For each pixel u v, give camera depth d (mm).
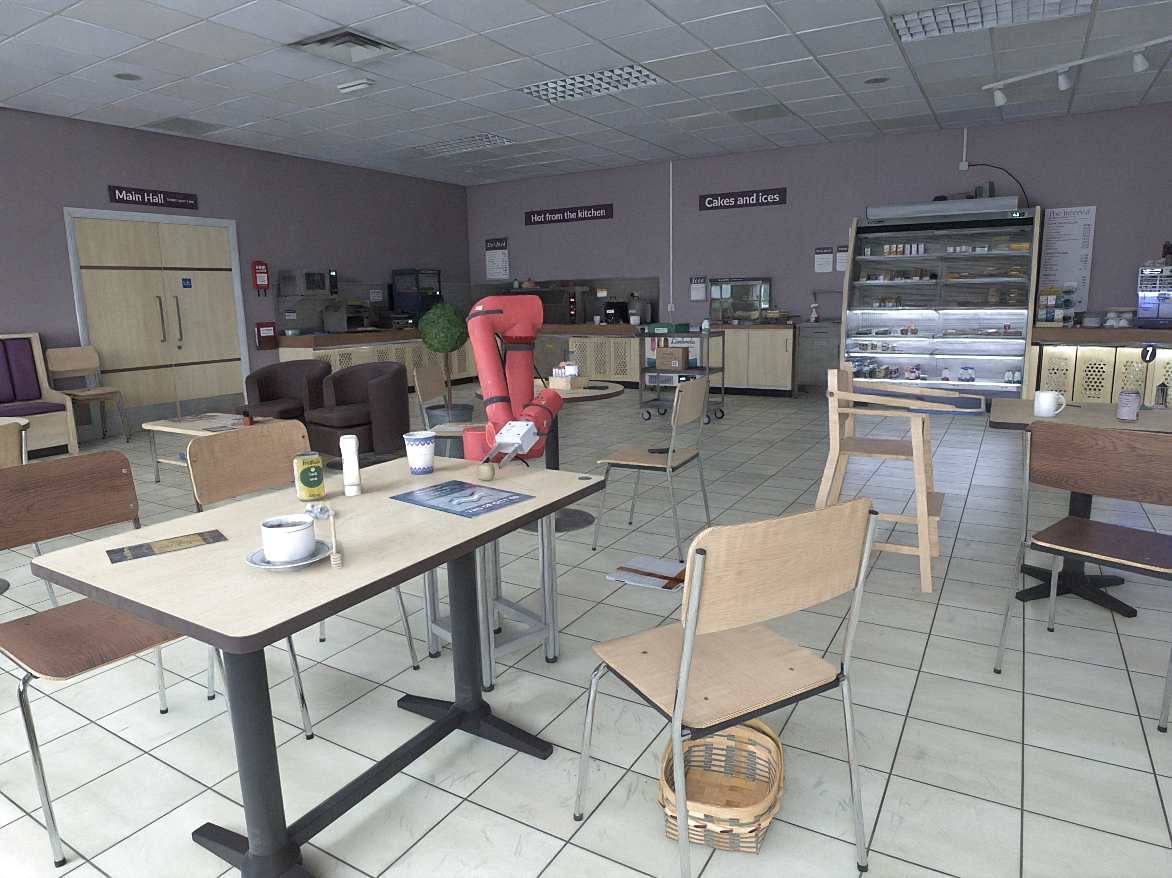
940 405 2840
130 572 1313
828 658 2455
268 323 8481
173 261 7516
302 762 1947
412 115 6953
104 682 2377
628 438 6424
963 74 5916
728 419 7301
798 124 7655
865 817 1692
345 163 9221
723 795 1774
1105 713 2072
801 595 1353
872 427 6694
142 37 4698
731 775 1849
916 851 1580
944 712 2112
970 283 7855
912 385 7553
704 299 9678
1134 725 2007
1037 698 2166
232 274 8107
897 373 8077
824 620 2744
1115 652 2424
